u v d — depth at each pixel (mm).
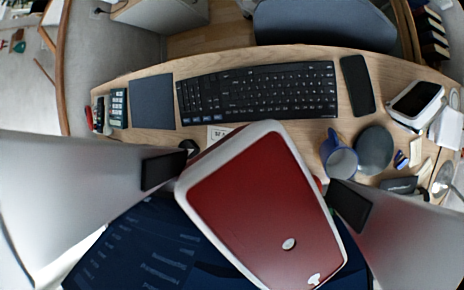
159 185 60
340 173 322
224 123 450
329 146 317
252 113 412
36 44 1112
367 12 193
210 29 1067
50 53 1449
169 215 359
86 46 599
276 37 446
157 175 54
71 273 191
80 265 219
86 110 622
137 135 600
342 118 344
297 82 351
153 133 565
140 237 305
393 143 283
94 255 253
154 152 54
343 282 136
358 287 116
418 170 264
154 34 1081
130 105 568
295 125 394
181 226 322
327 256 50
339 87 327
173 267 232
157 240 294
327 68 311
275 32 417
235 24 998
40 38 1141
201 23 1026
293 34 418
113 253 263
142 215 372
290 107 374
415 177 255
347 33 315
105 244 286
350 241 189
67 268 423
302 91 350
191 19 938
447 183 171
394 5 275
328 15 281
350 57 286
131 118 584
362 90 297
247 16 886
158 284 200
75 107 618
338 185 56
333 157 368
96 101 620
